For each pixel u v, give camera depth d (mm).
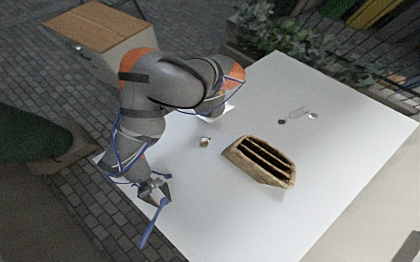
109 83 1865
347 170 849
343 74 1229
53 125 1230
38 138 1072
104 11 1283
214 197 786
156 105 390
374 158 878
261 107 1005
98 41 1137
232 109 996
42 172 1354
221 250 699
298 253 698
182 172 834
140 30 1205
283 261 685
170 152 877
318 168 851
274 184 629
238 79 560
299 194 797
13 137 926
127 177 495
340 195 797
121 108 348
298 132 937
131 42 1223
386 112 1001
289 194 796
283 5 2146
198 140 908
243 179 823
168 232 724
